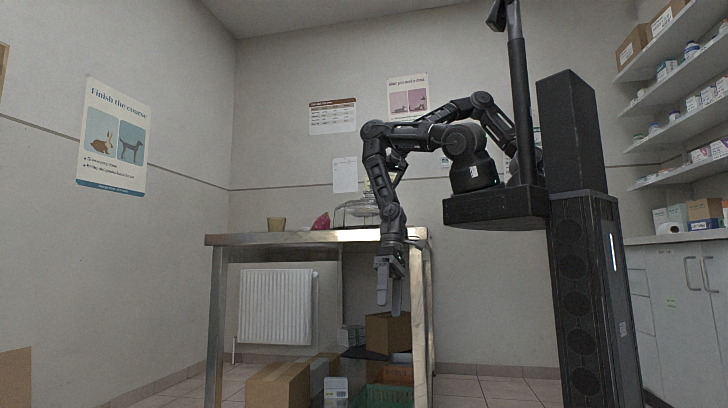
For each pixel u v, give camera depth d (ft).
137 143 6.863
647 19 7.887
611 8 8.422
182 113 8.160
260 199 9.629
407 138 3.512
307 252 6.463
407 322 7.085
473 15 9.147
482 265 8.128
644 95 6.789
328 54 9.893
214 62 9.487
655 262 5.418
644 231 7.533
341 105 9.550
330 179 9.281
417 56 9.303
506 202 2.831
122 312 6.360
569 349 2.713
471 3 9.212
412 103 9.121
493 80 8.762
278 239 3.614
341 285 8.506
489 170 3.147
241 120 10.168
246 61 10.457
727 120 5.900
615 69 8.183
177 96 8.024
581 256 2.706
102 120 6.151
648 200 7.609
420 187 8.728
